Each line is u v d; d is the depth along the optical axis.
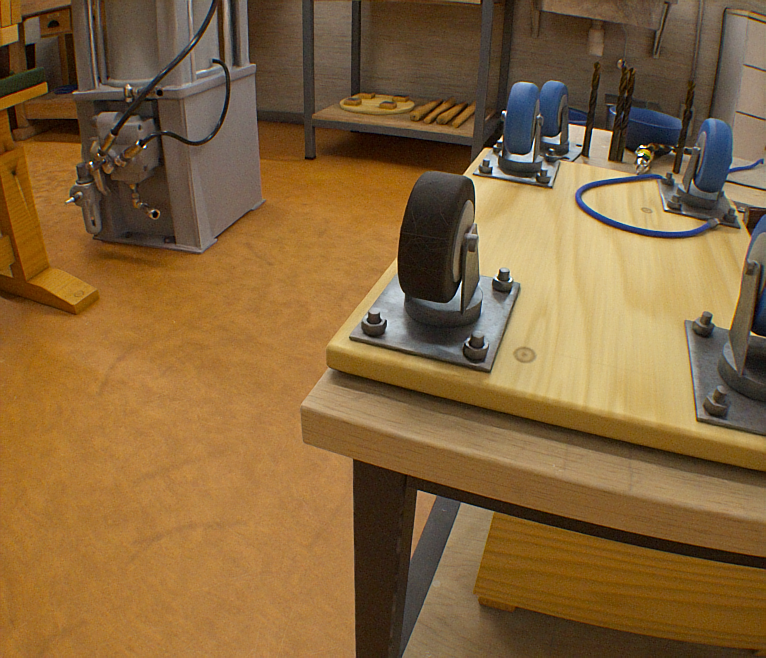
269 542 0.860
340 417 0.309
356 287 1.528
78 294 1.410
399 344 0.324
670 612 0.509
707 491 0.260
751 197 0.653
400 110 2.370
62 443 1.010
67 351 1.258
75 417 1.074
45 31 2.569
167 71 1.358
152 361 1.239
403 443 0.300
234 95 1.688
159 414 1.096
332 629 0.737
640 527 0.271
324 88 2.844
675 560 0.470
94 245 1.736
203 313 1.408
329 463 1.007
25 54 2.788
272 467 0.994
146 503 0.908
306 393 1.165
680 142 0.685
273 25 2.754
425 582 0.666
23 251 1.382
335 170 2.331
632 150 0.784
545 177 0.558
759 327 0.283
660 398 0.290
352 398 0.321
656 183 0.596
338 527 0.890
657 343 0.334
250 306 1.439
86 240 1.768
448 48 2.522
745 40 1.657
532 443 0.293
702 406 0.280
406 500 0.366
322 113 2.362
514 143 0.543
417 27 2.519
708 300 0.380
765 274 0.275
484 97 2.048
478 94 2.050
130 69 1.471
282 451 1.028
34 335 1.308
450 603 0.622
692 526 0.258
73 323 1.358
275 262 1.640
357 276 1.578
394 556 0.394
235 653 0.696
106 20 1.442
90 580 0.768
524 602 0.577
